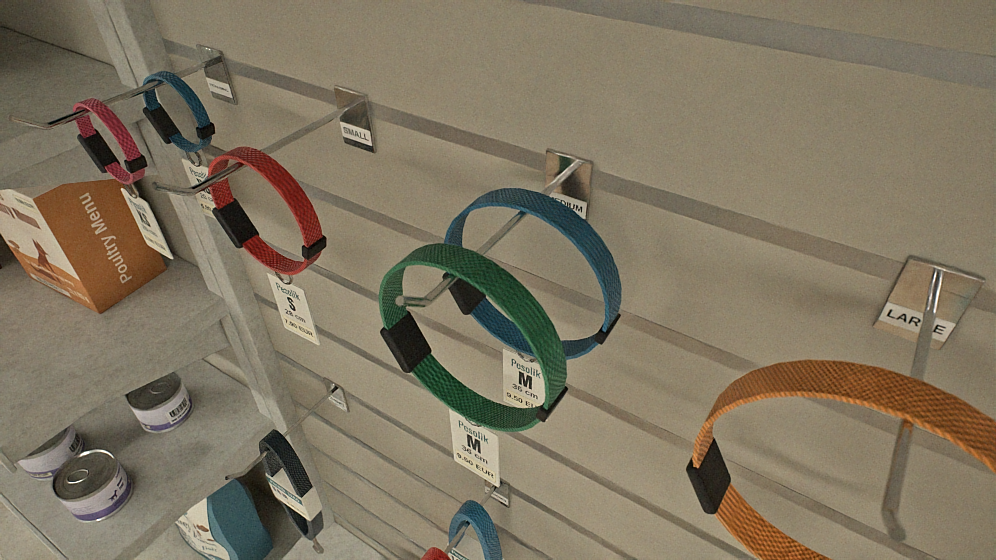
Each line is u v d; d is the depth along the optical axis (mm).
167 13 532
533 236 438
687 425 458
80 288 716
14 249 752
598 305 439
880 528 410
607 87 342
